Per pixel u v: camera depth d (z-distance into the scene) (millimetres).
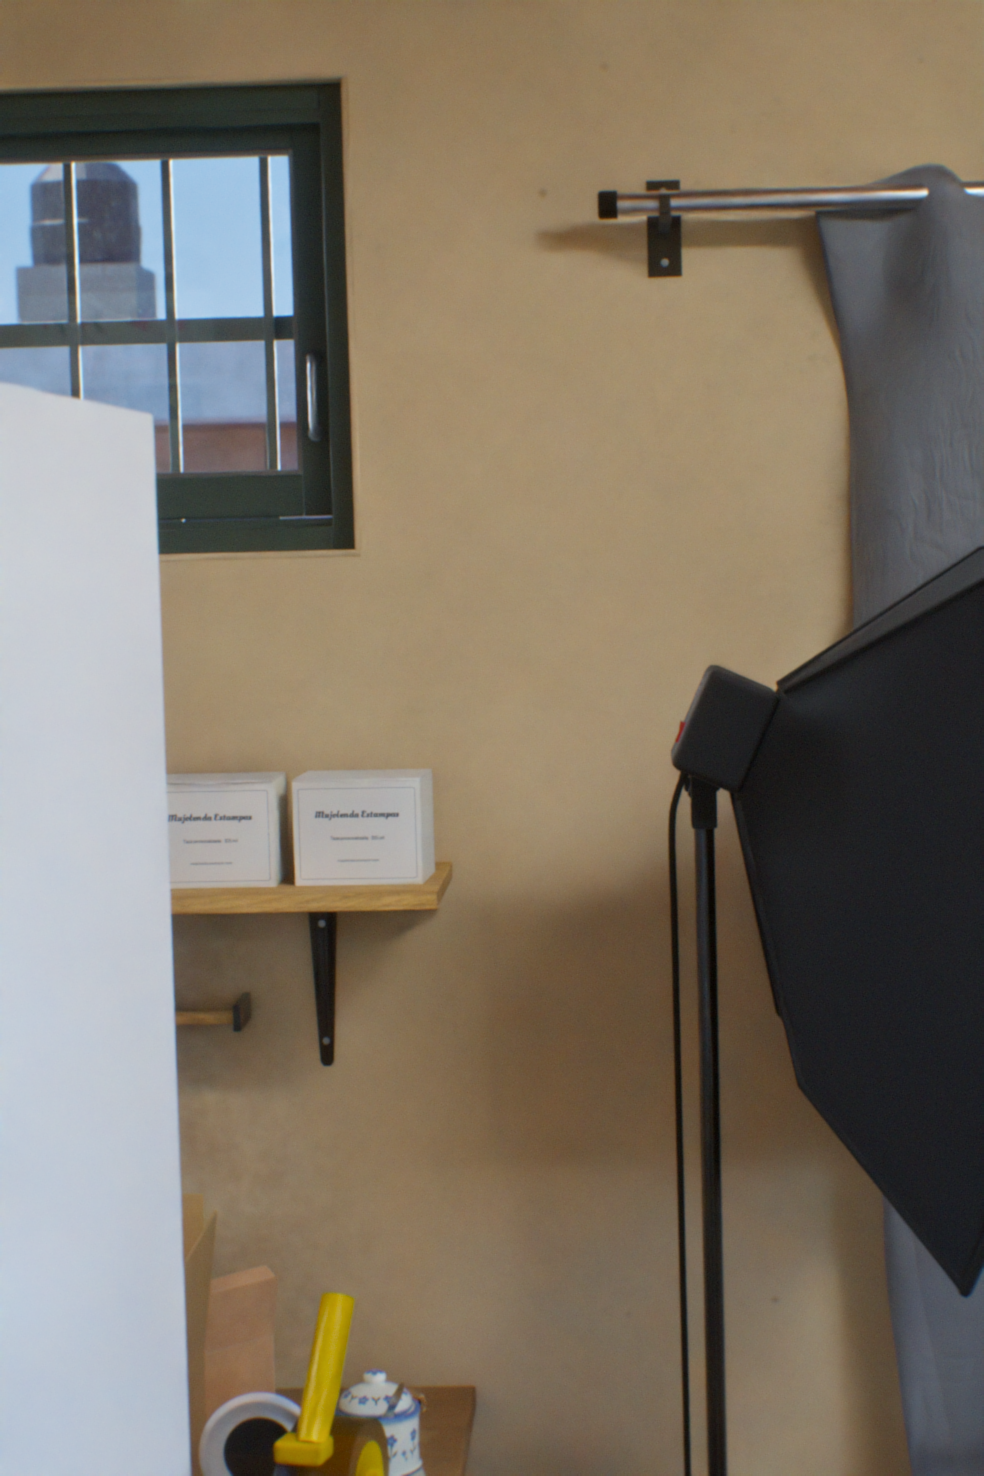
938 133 2946
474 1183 3053
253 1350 2959
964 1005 2446
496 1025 3039
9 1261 1253
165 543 3044
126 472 1591
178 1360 1699
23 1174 1285
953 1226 2437
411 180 2974
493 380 2986
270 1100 3056
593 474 2989
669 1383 3061
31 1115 1305
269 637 3018
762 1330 3052
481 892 3029
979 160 2946
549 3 2954
